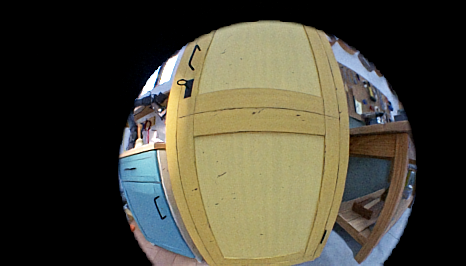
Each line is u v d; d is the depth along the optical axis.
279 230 0.356
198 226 0.307
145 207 0.285
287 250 0.393
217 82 0.226
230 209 0.314
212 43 0.171
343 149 0.313
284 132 0.284
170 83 0.464
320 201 0.341
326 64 0.233
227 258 0.361
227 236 0.338
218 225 0.323
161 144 0.275
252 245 0.360
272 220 0.341
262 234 0.351
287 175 0.312
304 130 0.282
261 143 0.284
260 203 0.321
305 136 0.294
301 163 0.310
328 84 0.254
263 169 0.300
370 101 0.686
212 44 0.173
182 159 0.254
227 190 0.300
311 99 0.263
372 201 0.589
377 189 1.004
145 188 0.265
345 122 0.293
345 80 0.615
